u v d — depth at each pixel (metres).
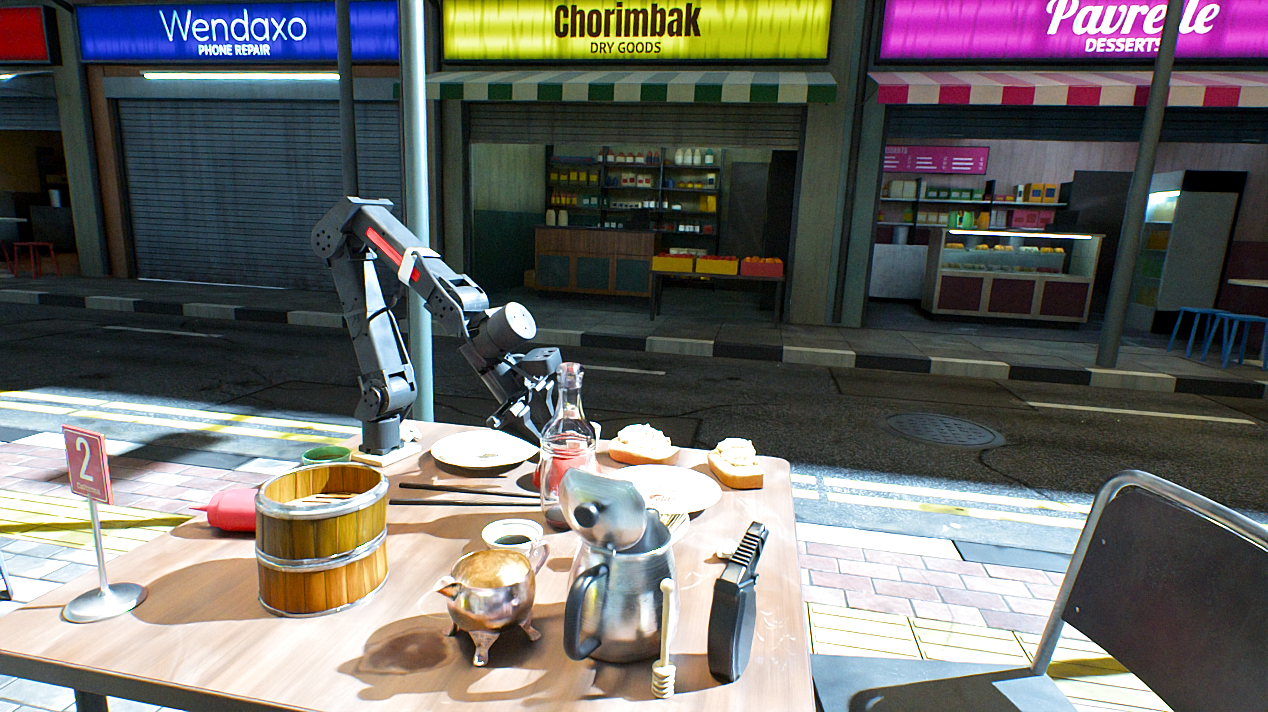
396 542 0.833
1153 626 0.889
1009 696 1.003
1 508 2.471
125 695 0.584
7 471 2.797
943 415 4.224
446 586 0.597
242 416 3.644
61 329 5.811
